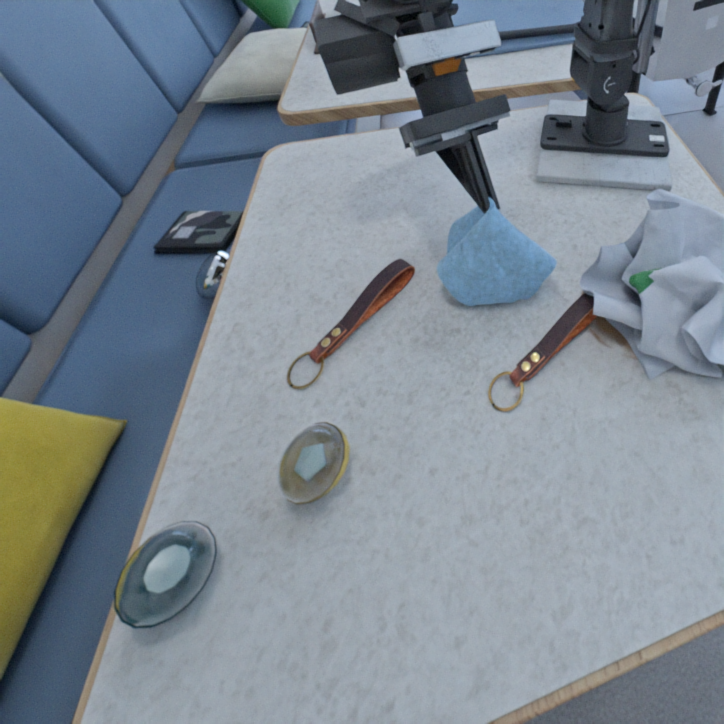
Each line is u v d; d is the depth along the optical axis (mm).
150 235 867
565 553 321
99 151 866
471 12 1019
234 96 1154
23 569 456
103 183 860
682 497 348
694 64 1644
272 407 388
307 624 290
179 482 346
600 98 583
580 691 273
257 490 343
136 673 273
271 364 416
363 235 534
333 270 496
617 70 569
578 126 676
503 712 266
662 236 446
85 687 269
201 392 396
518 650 284
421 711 265
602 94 581
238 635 286
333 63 401
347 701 267
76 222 786
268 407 388
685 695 744
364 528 328
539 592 305
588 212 573
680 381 415
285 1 1540
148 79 1043
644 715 727
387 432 376
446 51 390
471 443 371
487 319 456
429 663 279
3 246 663
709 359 389
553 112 720
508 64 863
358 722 261
